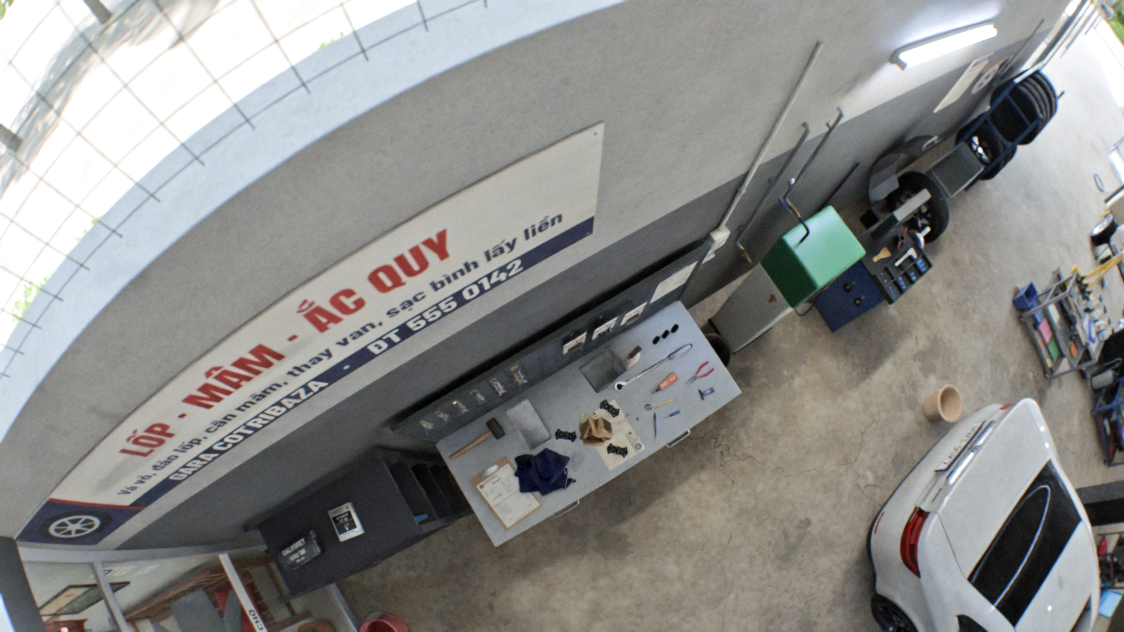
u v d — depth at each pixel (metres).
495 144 0.862
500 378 2.094
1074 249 3.984
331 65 0.653
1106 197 4.184
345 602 3.062
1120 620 2.348
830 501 3.296
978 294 3.770
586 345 2.468
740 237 2.414
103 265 0.564
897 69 1.566
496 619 3.081
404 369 1.571
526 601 3.123
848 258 2.288
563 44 0.717
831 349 3.620
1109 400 3.301
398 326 1.259
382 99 0.628
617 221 1.493
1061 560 1.788
